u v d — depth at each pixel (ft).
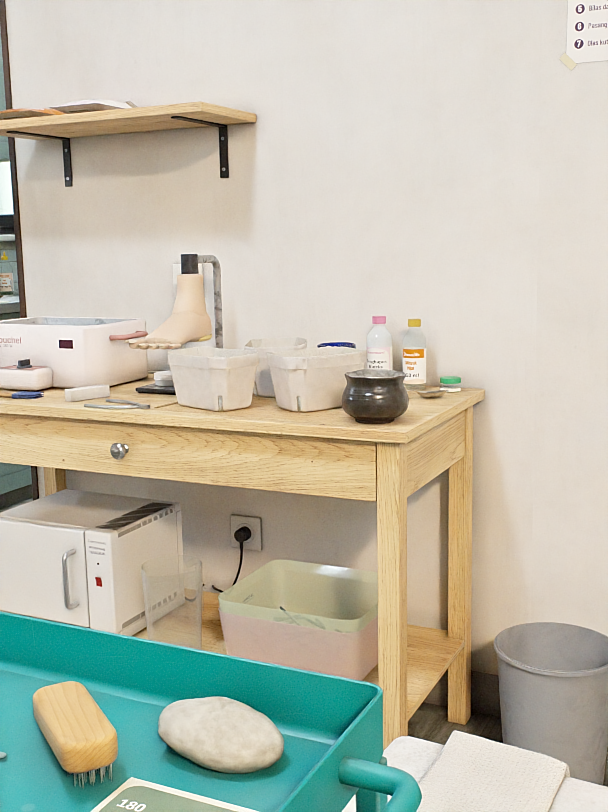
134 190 7.824
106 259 8.053
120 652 2.394
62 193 8.144
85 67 7.843
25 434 6.661
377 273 7.021
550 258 6.466
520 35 6.324
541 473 6.724
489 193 6.575
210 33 7.304
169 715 2.106
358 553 7.452
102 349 7.070
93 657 2.436
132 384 7.355
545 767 3.878
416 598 7.297
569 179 6.332
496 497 6.895
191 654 2.298
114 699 2.377
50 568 7.068
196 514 8.062
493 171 6.540
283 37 7.051
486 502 6.933
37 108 7.401
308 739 2.166
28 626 2.518
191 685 2.313
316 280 7.243
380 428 5.437
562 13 6.190
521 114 6.400
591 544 6.649
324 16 6.889
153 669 2.356
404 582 5.651
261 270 7.433
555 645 6.562
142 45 7.579
